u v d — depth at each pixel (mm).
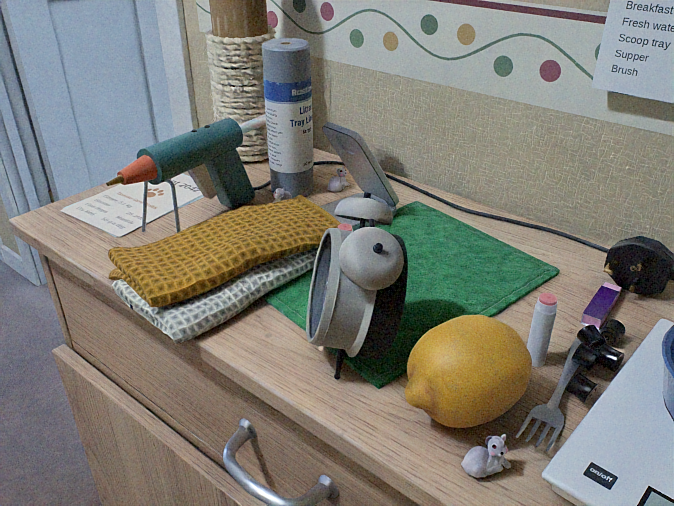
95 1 1731
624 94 593
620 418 413
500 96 676
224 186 685
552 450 417
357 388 467
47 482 1317
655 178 607
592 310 529
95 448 836
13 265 1997
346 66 797
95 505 1269
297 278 584
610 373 480
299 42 663
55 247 641
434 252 623
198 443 648
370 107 800
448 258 613
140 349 645
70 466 1352
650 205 621
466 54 681
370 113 804
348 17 763
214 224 607
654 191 612
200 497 651
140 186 759
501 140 698
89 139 1860
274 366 487
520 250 626
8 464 1357
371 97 792
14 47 1615
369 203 456
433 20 690
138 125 1976
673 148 585
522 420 439
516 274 589
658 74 549
